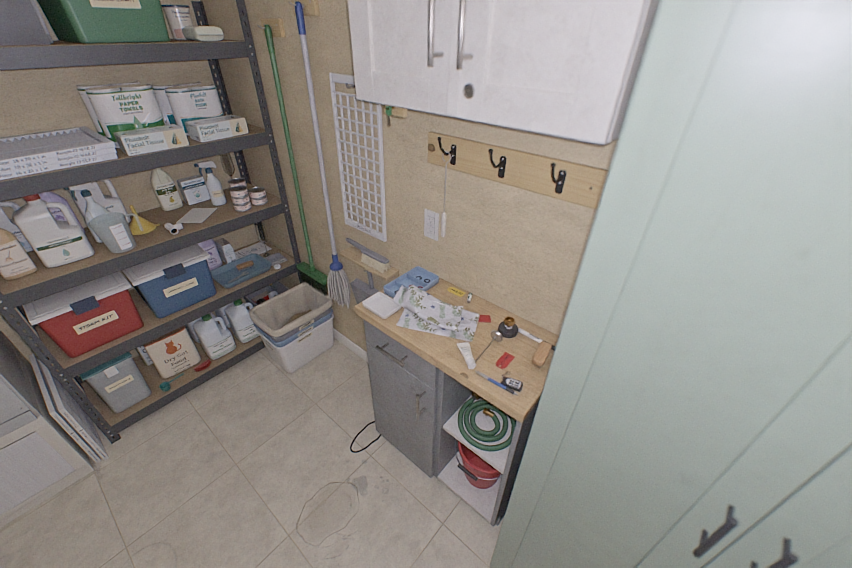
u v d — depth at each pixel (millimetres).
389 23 821
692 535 683
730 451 574
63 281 1448
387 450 1825
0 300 1331
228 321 2362
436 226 1378
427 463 1569
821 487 502
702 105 420
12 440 1438
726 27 376
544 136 973
